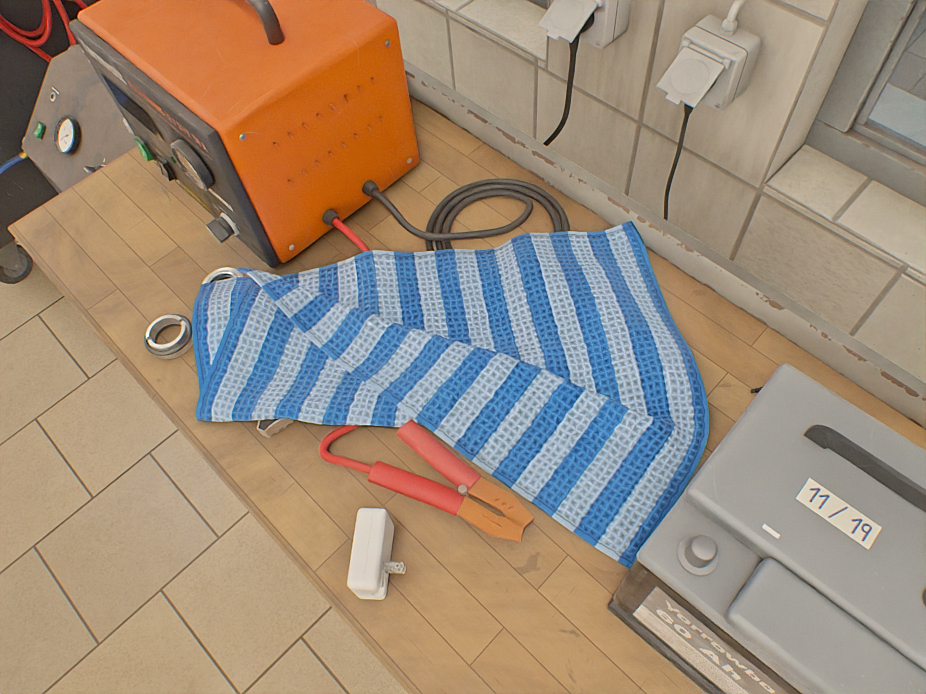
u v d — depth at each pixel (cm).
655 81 91.0
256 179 66.5
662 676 55.2
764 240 95.6
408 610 58.8
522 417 66.4
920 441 64.7
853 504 42.9
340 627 133.5
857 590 40.2
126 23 69.2
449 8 112.1
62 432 158.3
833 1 67.6
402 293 74.8
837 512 42.6
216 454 67.1
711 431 66.2
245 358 69.6
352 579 55.4
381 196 78.3
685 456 64.6
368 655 130.6
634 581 48.3
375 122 74.1
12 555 143.5
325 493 64.6
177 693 128.4
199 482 150.5
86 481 151.7
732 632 41.3
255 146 64.1
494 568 60.3
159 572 140.5
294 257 79.7
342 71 66.4
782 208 89.6
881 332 91.1
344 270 76.6
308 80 64.1
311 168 71.1
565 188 81.8
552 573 59.9
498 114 121.6
